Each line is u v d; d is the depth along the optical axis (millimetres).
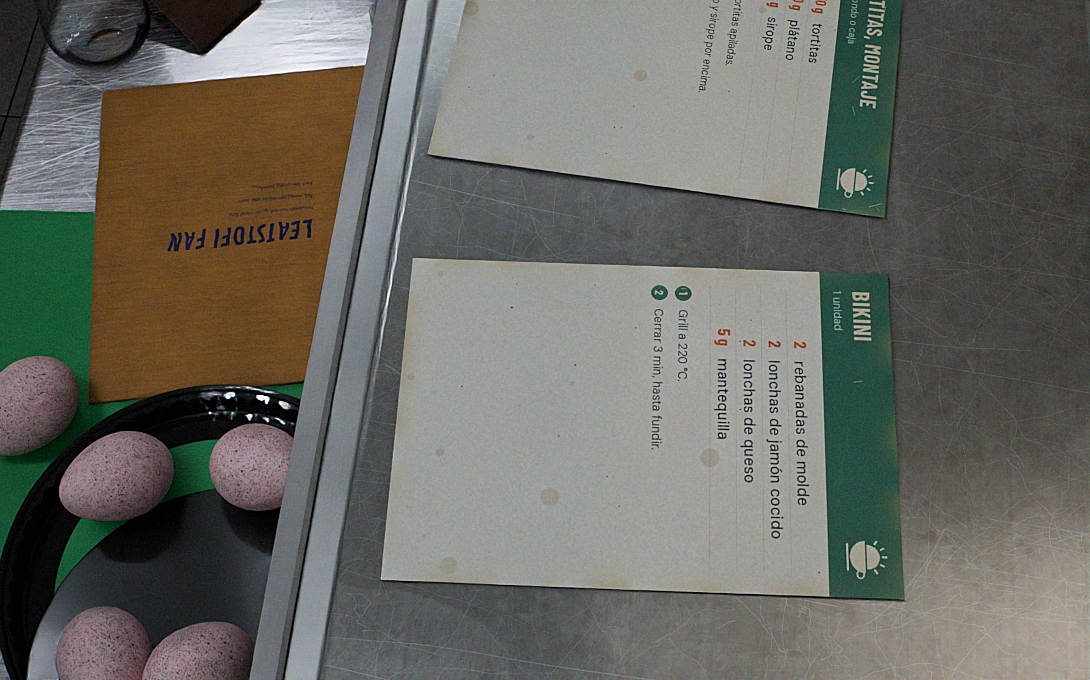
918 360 649
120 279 1120
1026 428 635
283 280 1120
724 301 659
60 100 1200
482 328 653
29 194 1162
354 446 635
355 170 695
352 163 699
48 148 1180
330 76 1206
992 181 688
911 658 592
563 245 673
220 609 991
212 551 1019
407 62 721
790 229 677
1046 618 599
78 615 940
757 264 669
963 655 592
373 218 684
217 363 1090
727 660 591
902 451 630
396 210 686
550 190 685
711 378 642
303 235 1137
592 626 597
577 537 611
